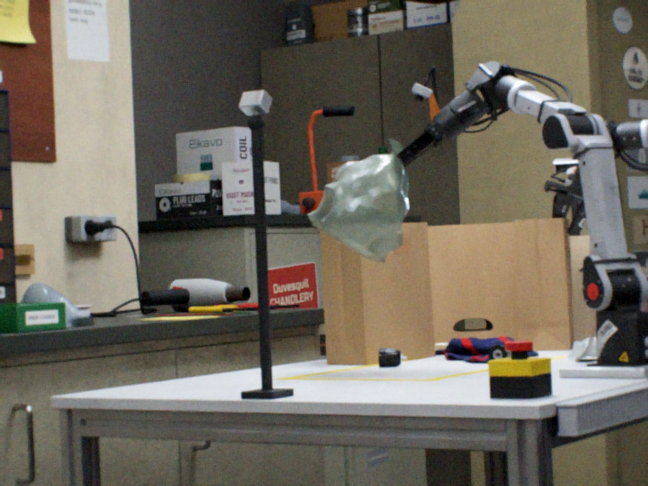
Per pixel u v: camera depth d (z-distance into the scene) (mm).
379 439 2163
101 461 2812
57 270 3565
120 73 3779
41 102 3533
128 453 2874
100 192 3700
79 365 2775
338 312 3002
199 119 5839
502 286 3437
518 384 2113
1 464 2605
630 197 4778
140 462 2901
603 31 4715
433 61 5680
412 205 5739
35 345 2643
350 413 2178
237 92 6047
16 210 3464
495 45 4886
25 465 2652
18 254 3443
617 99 4752
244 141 4474
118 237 3747
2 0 3443
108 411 2446
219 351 3118
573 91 4663
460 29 4994
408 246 3163
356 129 5880
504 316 3436
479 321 4958
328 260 3013
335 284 3004
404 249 3172
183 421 2361
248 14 6131
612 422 2145
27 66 3501
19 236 3469
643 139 3067
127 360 2883
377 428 2177
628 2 4815
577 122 2530
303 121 6023
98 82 3711
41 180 3535
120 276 3747
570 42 4668
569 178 3636
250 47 6132
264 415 2274
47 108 3549
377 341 2979
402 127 5761
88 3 3693
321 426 2230
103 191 3709
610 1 4747
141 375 2915
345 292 2990
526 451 2036
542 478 2035
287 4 6361
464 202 4995
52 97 3564
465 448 2086
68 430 2497
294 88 6047
